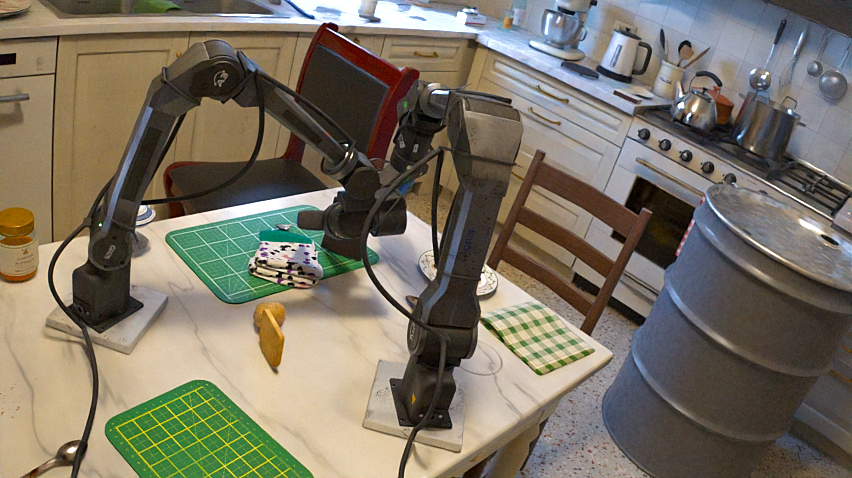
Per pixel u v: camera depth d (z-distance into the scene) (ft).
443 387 2.896
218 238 3.968
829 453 7.869
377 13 9.378
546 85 9.598
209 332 3.230
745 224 6.271
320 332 3.482
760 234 6.146
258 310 3.289
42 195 6.324
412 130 3.700
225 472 2.516
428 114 3.480
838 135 8.617
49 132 6.047
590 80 9.260
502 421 3.253
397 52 9.160
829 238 6.720
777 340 5.772
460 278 2.785
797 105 8.942
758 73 9.036
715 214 6.118
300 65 8.037
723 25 9.434
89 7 6.961
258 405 2.903
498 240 6.043
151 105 2.588
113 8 7.196
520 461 4.387
